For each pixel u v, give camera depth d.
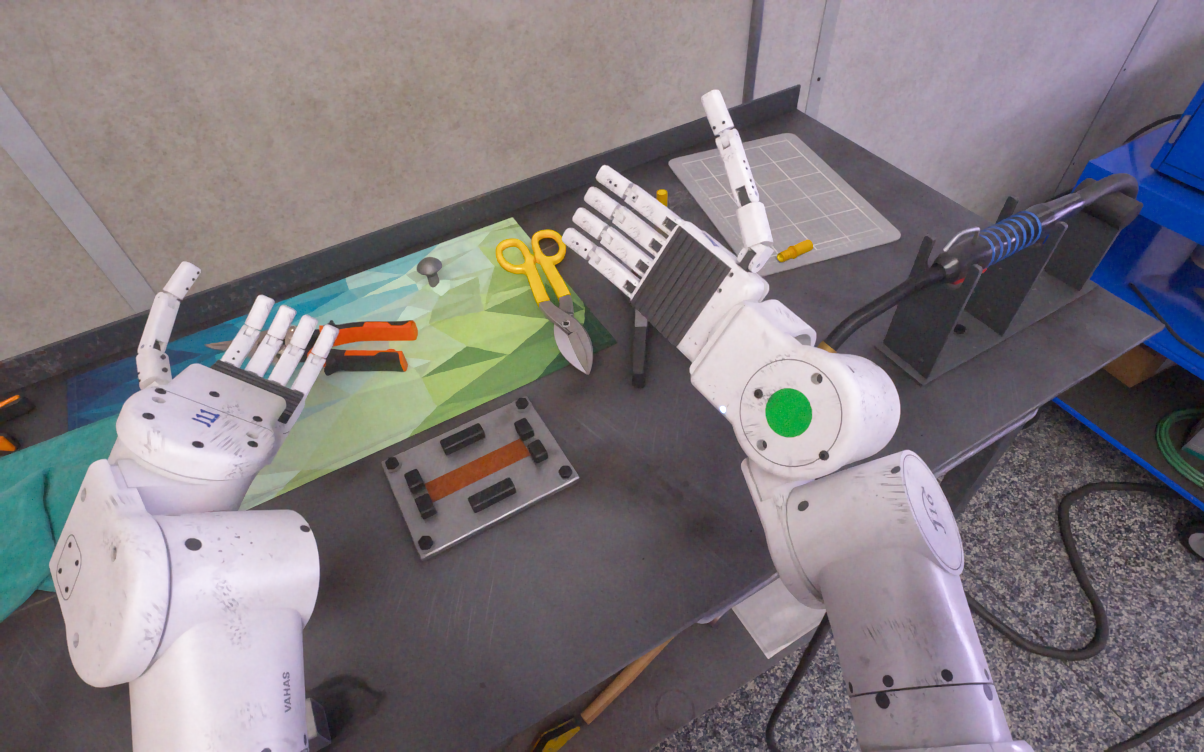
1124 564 1.433
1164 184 1.205
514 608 0.561
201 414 0.394
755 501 0.427
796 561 0.408
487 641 0.543
